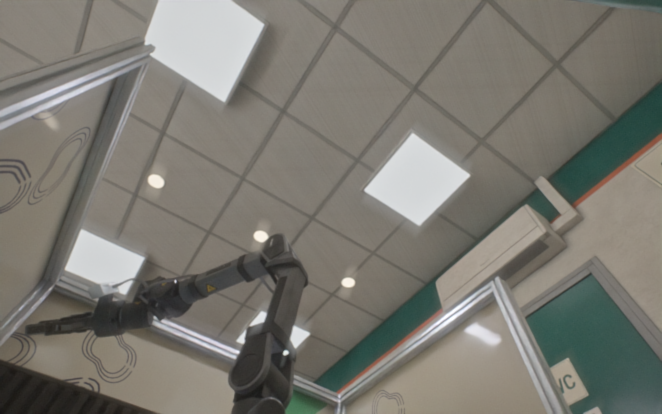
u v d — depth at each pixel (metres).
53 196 0.924
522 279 2.409
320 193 2.770
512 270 2.361
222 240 3.036
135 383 1.240
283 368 0.569
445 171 2.602
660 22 2.097
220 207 2.856
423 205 2.764
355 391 1.597
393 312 3.506
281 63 2.256
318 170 2.662
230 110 2.426
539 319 2.175
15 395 0.281
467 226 2.917
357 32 2.153
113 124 0.937
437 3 2.063
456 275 2.672
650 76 2.261
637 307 1.760
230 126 2.487
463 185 2.711
